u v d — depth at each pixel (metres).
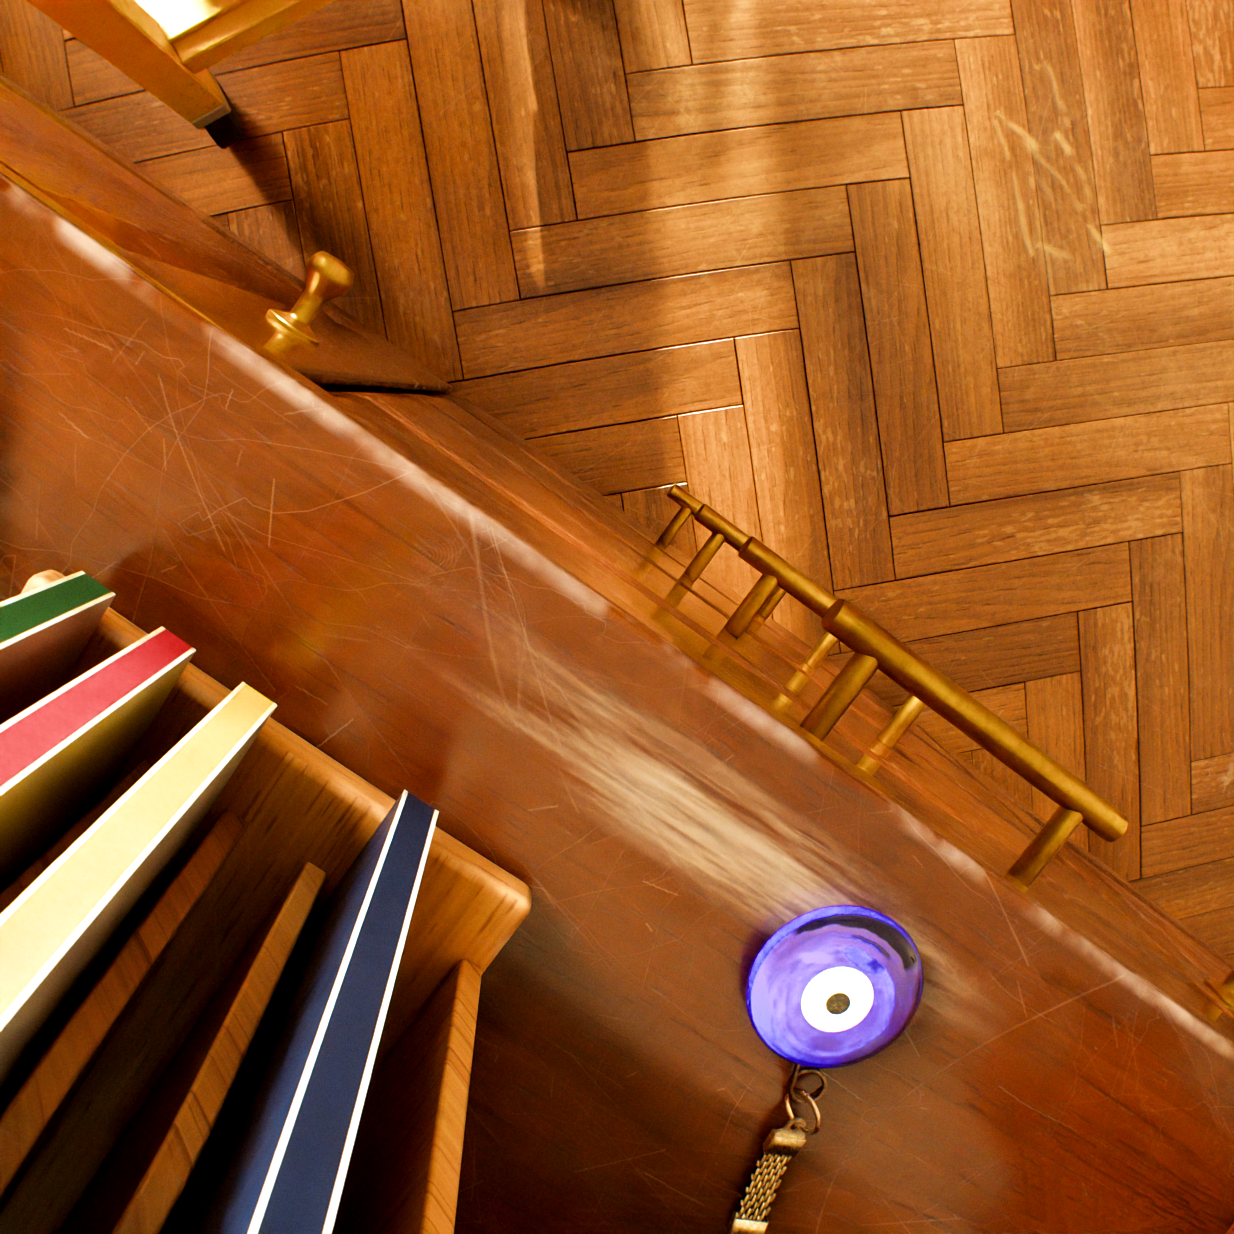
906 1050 0.272
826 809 0.256
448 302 1.045
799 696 0.471
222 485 0.231
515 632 0.242
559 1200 0.275
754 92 1.023
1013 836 0.571
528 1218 0.275
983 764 1.185
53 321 0.221
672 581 0.577
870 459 1.107
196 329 0.224
